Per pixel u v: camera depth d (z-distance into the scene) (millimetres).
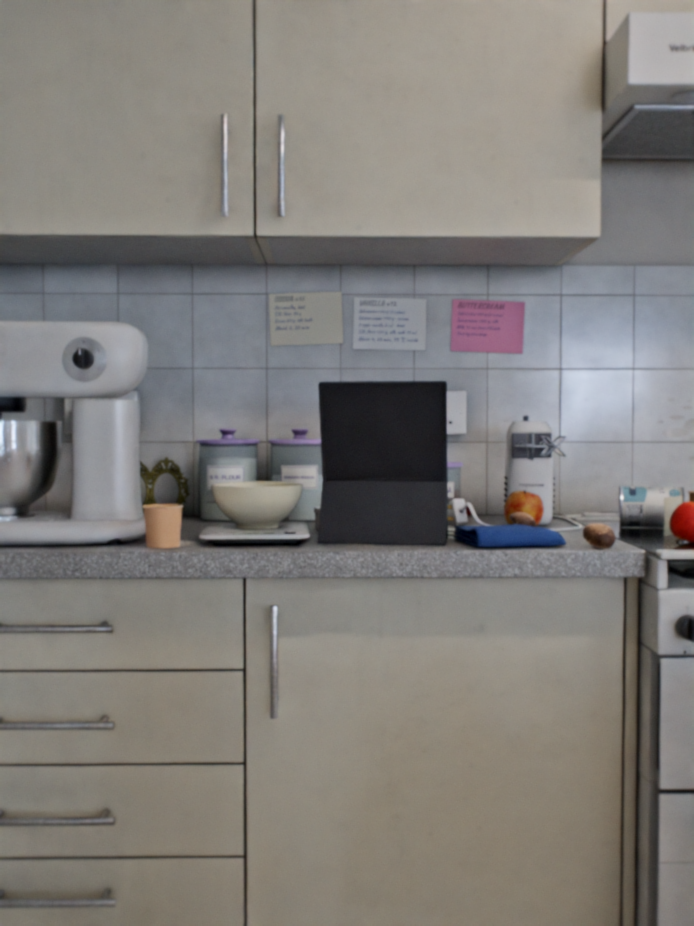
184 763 1570
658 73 1632
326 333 2089
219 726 1560
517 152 1771
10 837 1561
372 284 2088
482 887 1579
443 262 2057
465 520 1878
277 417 2096
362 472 1640
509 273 2093
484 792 1573
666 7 1766
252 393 2093
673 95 1683
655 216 2102
